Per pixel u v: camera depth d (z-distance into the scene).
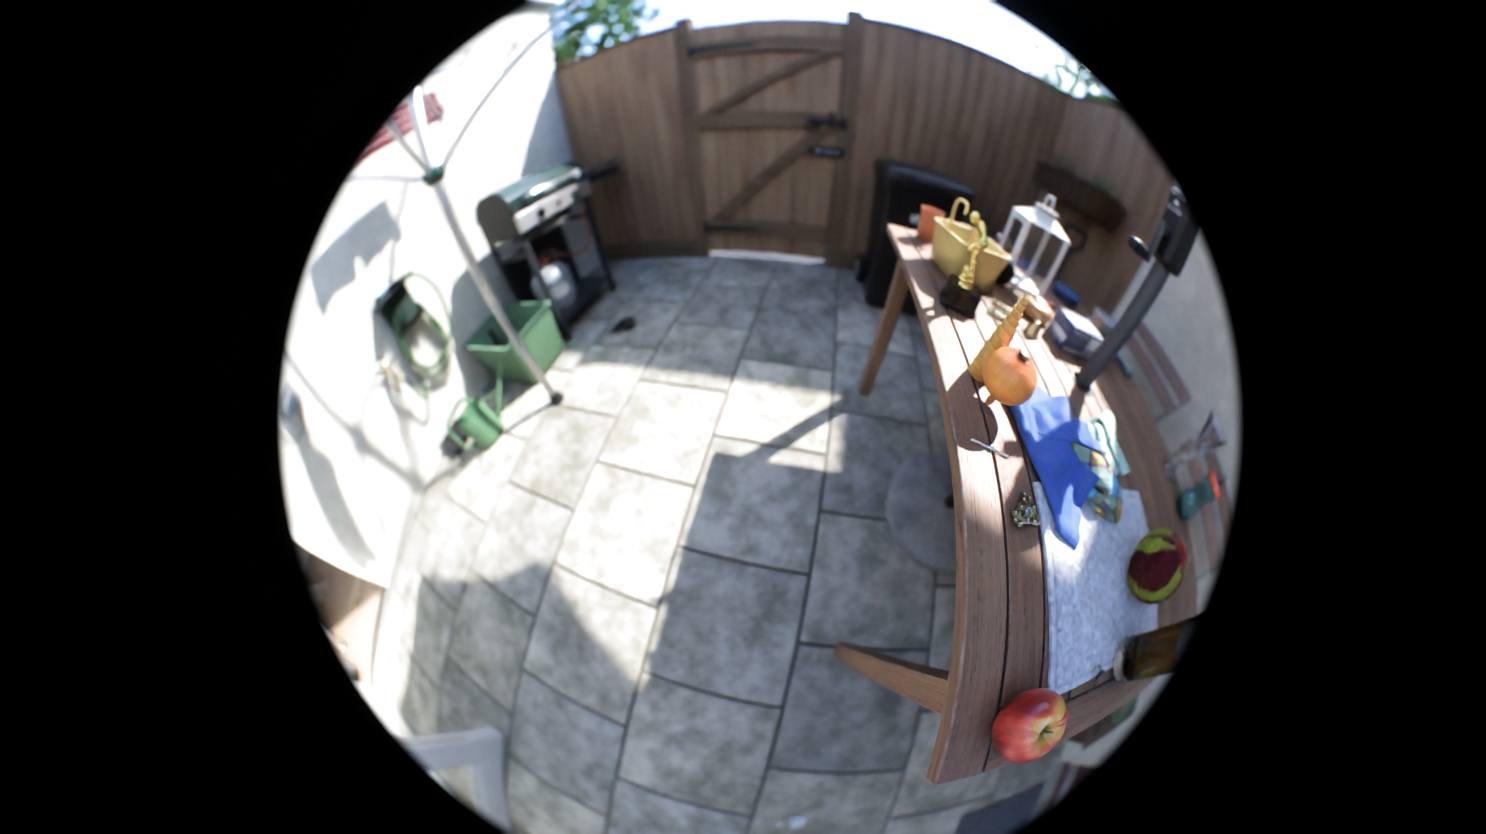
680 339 1.544
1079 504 0.249
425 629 0.586
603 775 0.440
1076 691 0.120
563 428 1.225
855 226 1.725
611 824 0.299
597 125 1.240
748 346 1.498
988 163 1.048
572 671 0.662
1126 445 0.300
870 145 1.237
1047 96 0.459
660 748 0.541
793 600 0.847
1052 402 0.342
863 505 1.024
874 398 1.302
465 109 0.458
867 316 1.662
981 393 0.364
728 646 0.762
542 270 1.346
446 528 0.892
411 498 0.891
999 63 0.457
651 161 1.511
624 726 0.577
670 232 2.005
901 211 1.145
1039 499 0.263
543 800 0.290
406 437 0.866
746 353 1.468
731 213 1.835
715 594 0.859
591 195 1.732
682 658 0.733
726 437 1.201
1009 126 0.780
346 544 0.408
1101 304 0.751
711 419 1.244
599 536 0.954
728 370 1.403
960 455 0.308
